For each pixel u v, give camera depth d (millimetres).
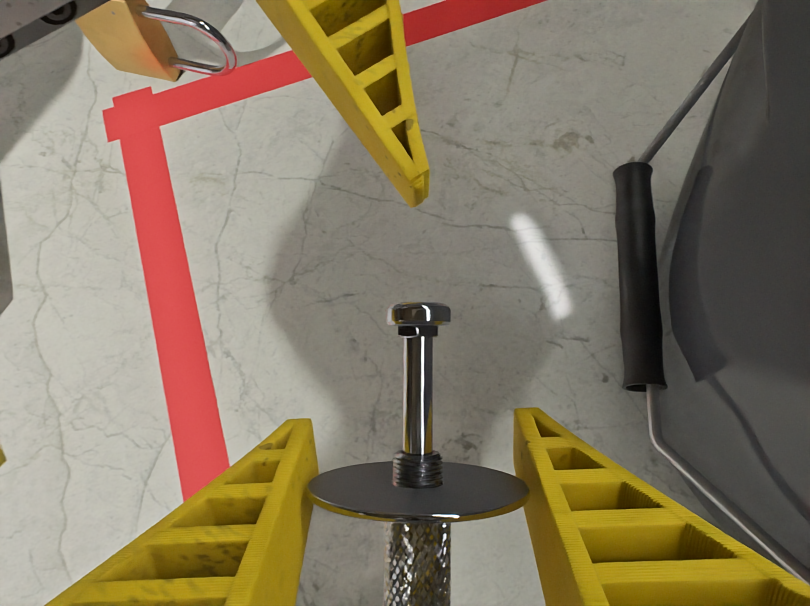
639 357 200
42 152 379
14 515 304
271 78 385
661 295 217
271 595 69
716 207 148
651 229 216
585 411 300
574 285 322
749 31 140
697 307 169
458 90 371
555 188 343
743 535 219
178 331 331
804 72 93
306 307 330
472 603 275
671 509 70
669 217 331
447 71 376
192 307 335
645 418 296
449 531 87
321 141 366
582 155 349
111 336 333
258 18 403
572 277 324
